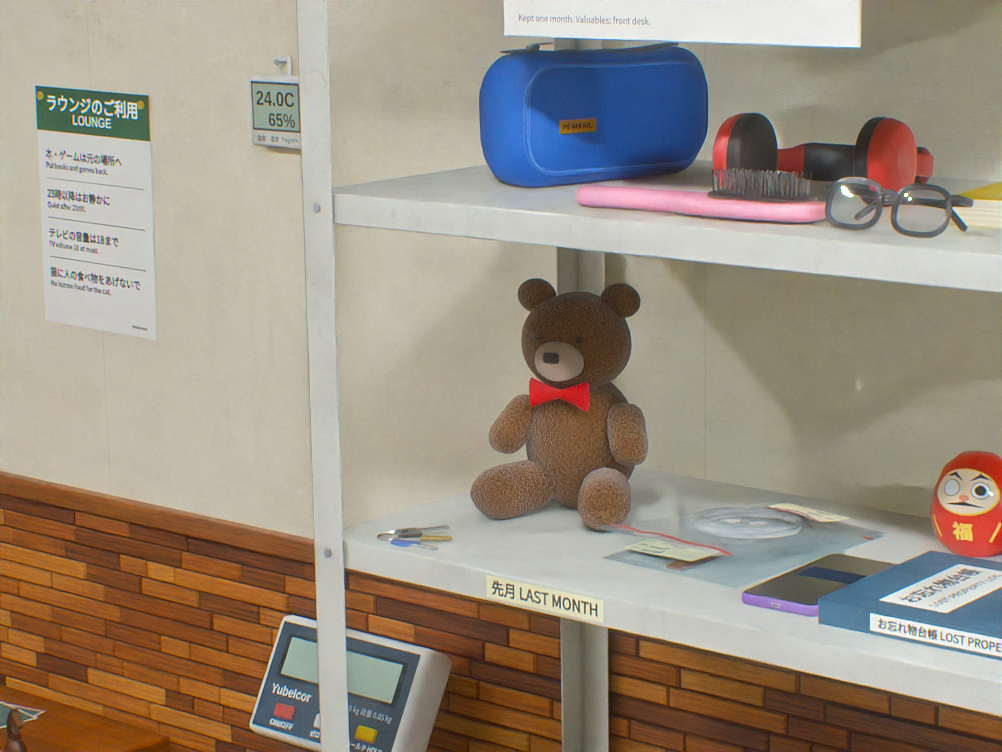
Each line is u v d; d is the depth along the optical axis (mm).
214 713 3060
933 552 2125
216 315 2949
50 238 3122
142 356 3048
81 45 3027
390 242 2744
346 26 2734
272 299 2882
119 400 3090
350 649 2763
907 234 1884
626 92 2231
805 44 1866
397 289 2749
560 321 2301
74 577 3200
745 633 1998
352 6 2723
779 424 2443
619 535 2279
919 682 1897
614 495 2270
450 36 2638
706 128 2302
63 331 3139
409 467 2782
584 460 2326
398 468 2794
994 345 2272
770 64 2380
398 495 2801
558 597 2122
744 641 2000
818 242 1891
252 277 2898
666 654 2574
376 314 2777
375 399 2799
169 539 3061
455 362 2711
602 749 2640
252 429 2940
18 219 3161
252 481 2955
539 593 2136
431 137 2679
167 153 2958
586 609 2104
